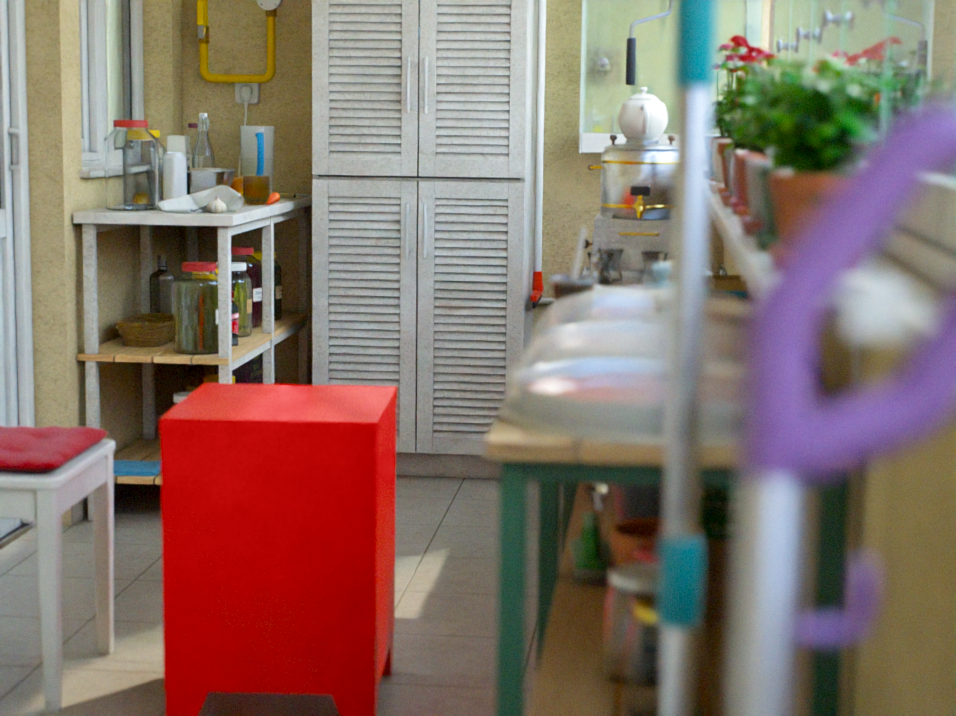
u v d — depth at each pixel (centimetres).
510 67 513.6
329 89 520.5
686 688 135.1
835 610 181.5
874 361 173.3
